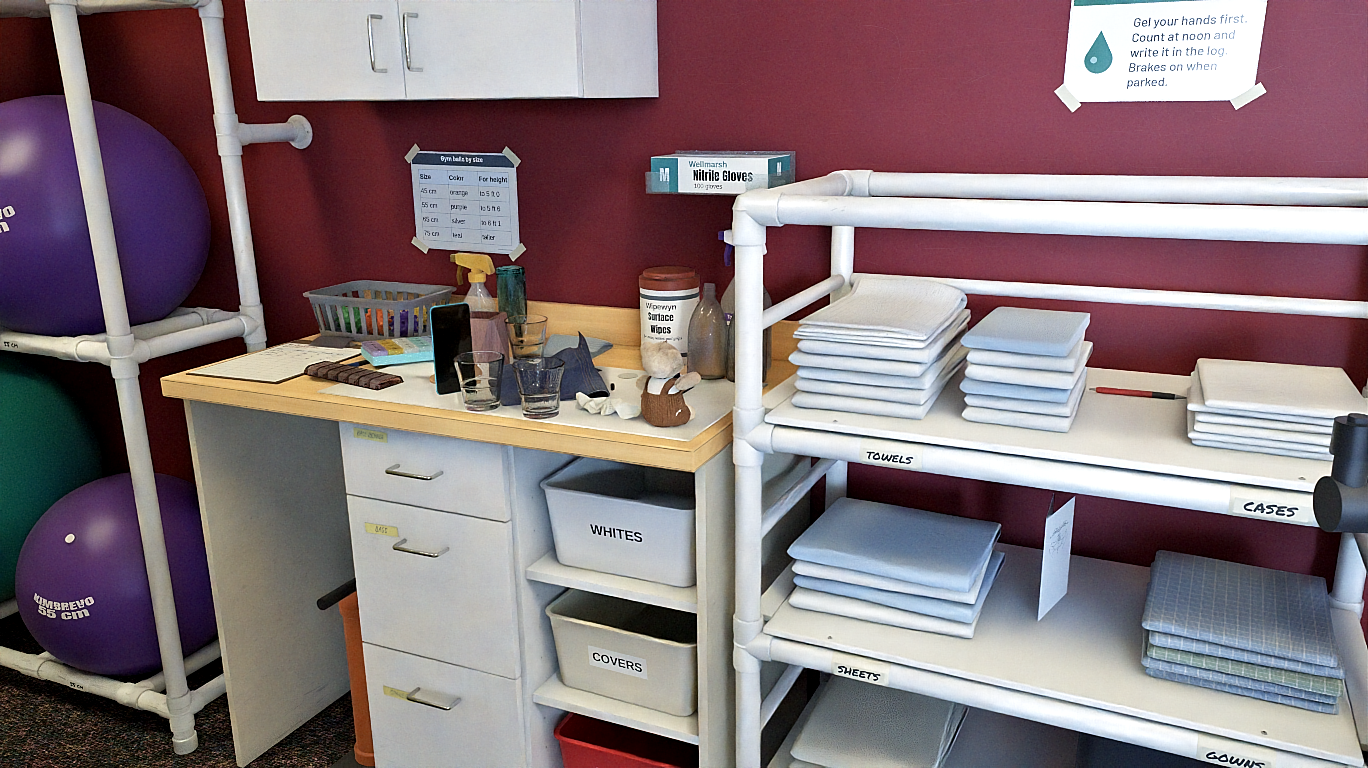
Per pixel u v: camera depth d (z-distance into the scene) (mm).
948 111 1870
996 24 1802
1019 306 1904
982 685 1535
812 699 2112
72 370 3093
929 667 1562
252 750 2331
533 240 2308
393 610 1963
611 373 2006
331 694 2546
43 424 2733
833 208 1441
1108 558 1952
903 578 1631
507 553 1810
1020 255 1881
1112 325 1845
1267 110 1669
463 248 2391
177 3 2263
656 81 2080
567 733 1992
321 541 2460
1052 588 1712
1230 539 1854
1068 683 1505
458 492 1822
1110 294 1761
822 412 1588
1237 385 1442
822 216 1451
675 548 1739
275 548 2331
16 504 2642
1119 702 1457
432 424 1775
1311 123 1649
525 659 1881
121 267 2189
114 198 2154
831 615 1709
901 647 1607
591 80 1849
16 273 2114
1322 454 1349
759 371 1569
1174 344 1811
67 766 2332
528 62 1840
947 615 1623
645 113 2118
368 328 2327
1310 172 1666
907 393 1542
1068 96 1781
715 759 1797
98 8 2364
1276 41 1641
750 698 1712
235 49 2526
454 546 1858
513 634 1853
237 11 2494
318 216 2550
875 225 1429
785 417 1565
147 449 2189
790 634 1654
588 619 2024
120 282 2095
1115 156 1776
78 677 2471
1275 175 1686
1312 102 1641
